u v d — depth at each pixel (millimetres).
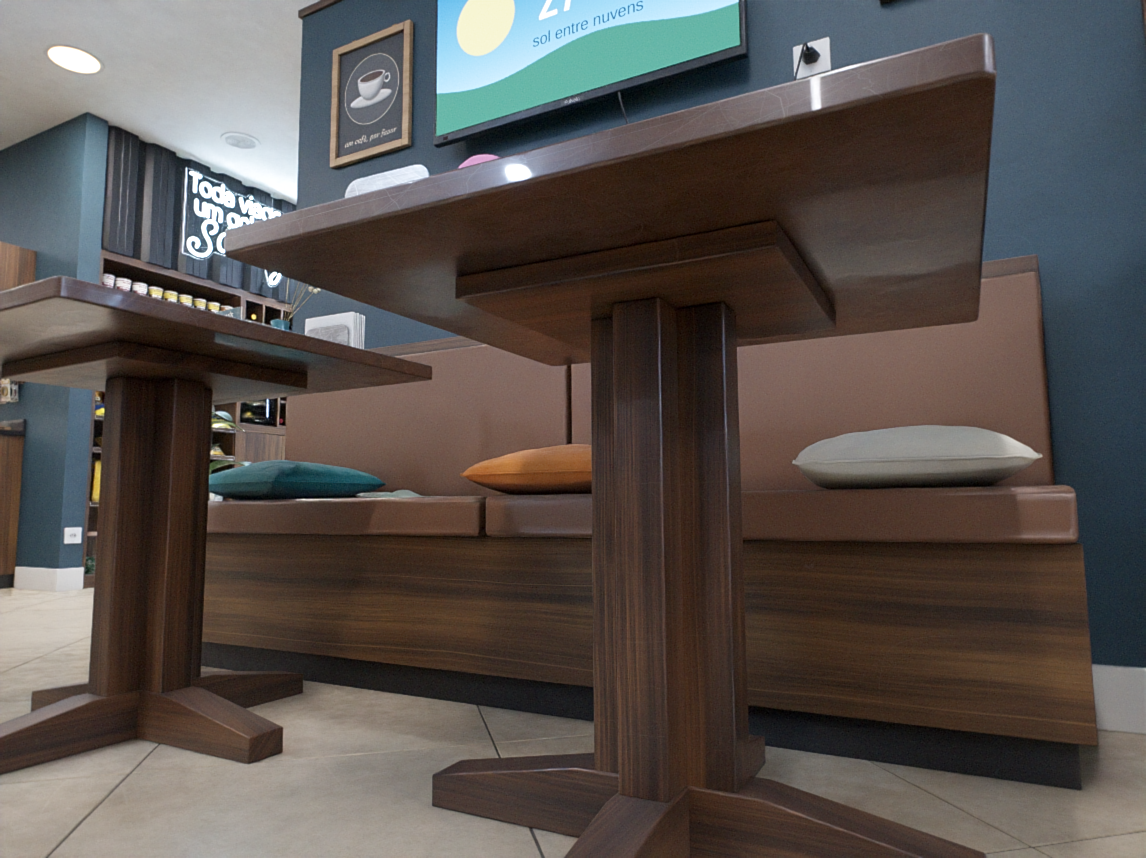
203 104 4277
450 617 1631
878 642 1224
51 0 3398
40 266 4440
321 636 1805
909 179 670
